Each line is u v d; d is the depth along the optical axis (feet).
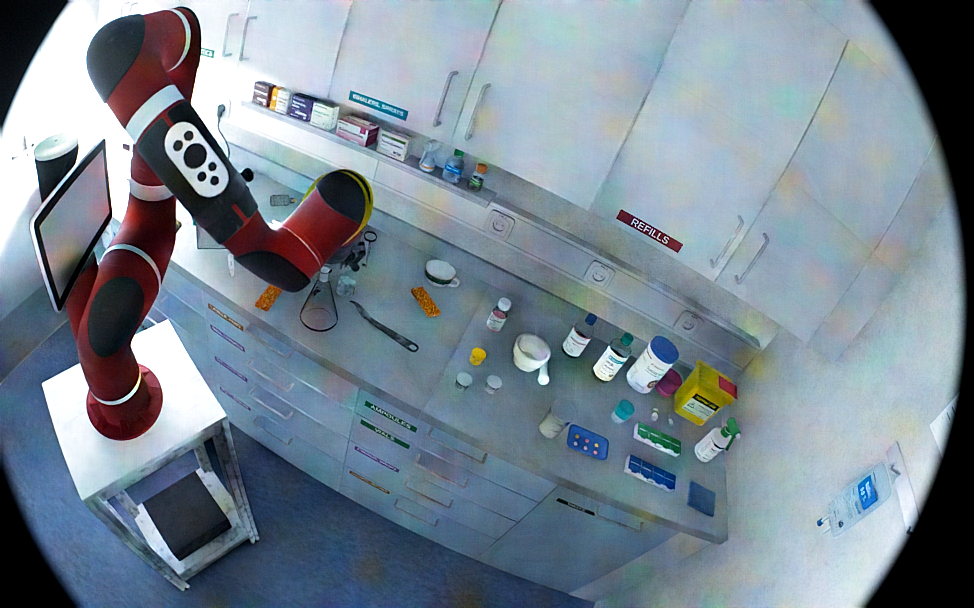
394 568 5.031
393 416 3.892
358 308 4.075
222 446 2.922
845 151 2.200
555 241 4.475
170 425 2.513
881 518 1.698
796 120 2.274
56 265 1.349
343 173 1.961
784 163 2.471
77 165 1.413
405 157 4.446
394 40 2.944
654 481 3.625
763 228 2.779
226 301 3.723
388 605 4.606
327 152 4.749
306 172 5.192
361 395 3.885
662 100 2.602
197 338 4.504
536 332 4.763
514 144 3.134
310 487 5.496
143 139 1.319
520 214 4.463
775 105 2.291
